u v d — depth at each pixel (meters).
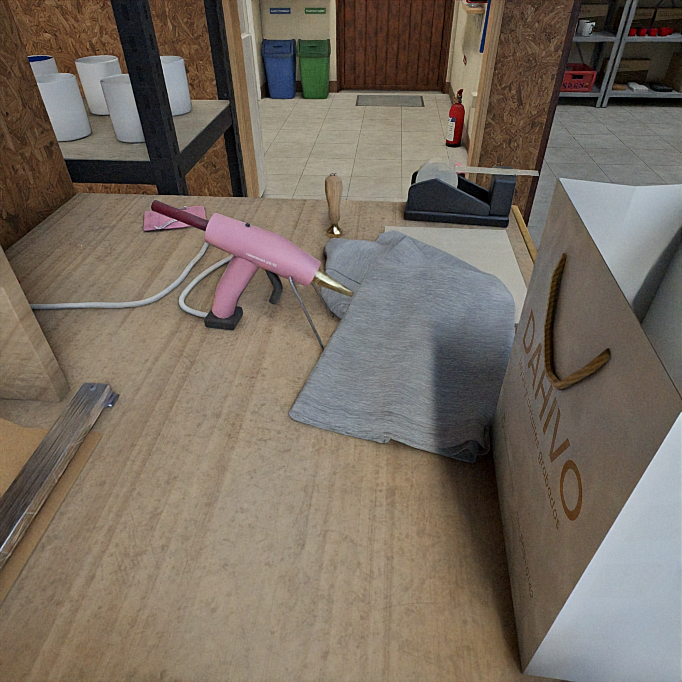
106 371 0.488
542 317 0.292
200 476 0.391
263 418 0.438
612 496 0.189
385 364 0.481
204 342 0.522
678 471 0.168
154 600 0.318
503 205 0.699
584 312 0.229
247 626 0.306
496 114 2.105
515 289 0.582
